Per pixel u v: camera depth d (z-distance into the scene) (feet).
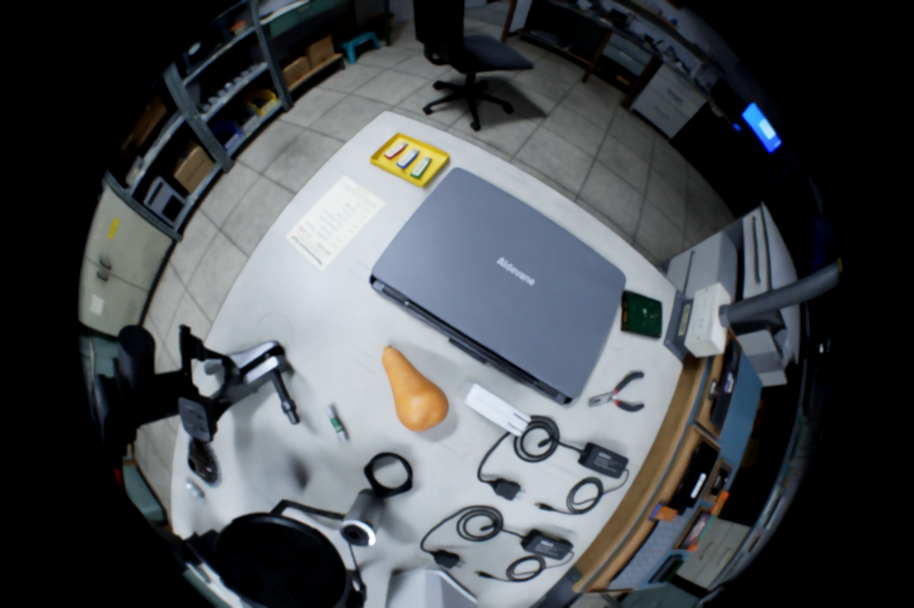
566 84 5.387
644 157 5.108
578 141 4.853
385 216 1.425
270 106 3.845
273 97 3.785
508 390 1.322
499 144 4.560
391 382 1.160
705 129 4.903
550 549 1.080
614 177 4.763
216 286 3.528
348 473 1.159
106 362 1.464
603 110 5.315
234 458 1.066
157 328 3.149
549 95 5.137
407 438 1.230
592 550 1.185
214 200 3.797
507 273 1.322
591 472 1.275
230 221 3.763
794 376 2.571
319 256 1.345
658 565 0.991
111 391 0.264
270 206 3.896
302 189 1.411
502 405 1.028
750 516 2.068
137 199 2.162
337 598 0.488
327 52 3.949
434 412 1.073
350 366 1.265
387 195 1.450
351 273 1.349
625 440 1.328
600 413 1.344
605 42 3.815
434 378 1.298
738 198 5.472
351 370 1.262
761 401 3.517
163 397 0.555
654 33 3.140
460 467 1.227
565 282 1.347
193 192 3.366
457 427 1.265
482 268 1.314
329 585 0.539
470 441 1.257
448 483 1.204
